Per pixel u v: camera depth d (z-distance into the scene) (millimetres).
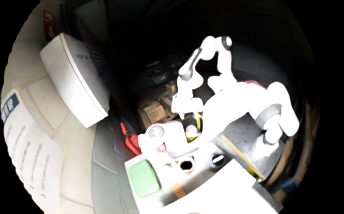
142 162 510
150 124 2029
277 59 1145
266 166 327
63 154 191
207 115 296
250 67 2073
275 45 1006
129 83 3684
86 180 218
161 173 490
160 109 1962
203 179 391
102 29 1383
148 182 401
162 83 3987
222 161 384
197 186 371
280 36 717
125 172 529
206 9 2099
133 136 813
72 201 101
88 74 401
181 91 606
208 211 132
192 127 704
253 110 238
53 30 235
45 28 150
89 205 143
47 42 203
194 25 3019
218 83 684
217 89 722
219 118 267
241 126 669
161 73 3595
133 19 2624
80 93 339
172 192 381
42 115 165
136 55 3322
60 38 200
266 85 1794
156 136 353
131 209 291
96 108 401
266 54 1395
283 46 788
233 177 182
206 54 528
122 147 758
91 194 189
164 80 3845
